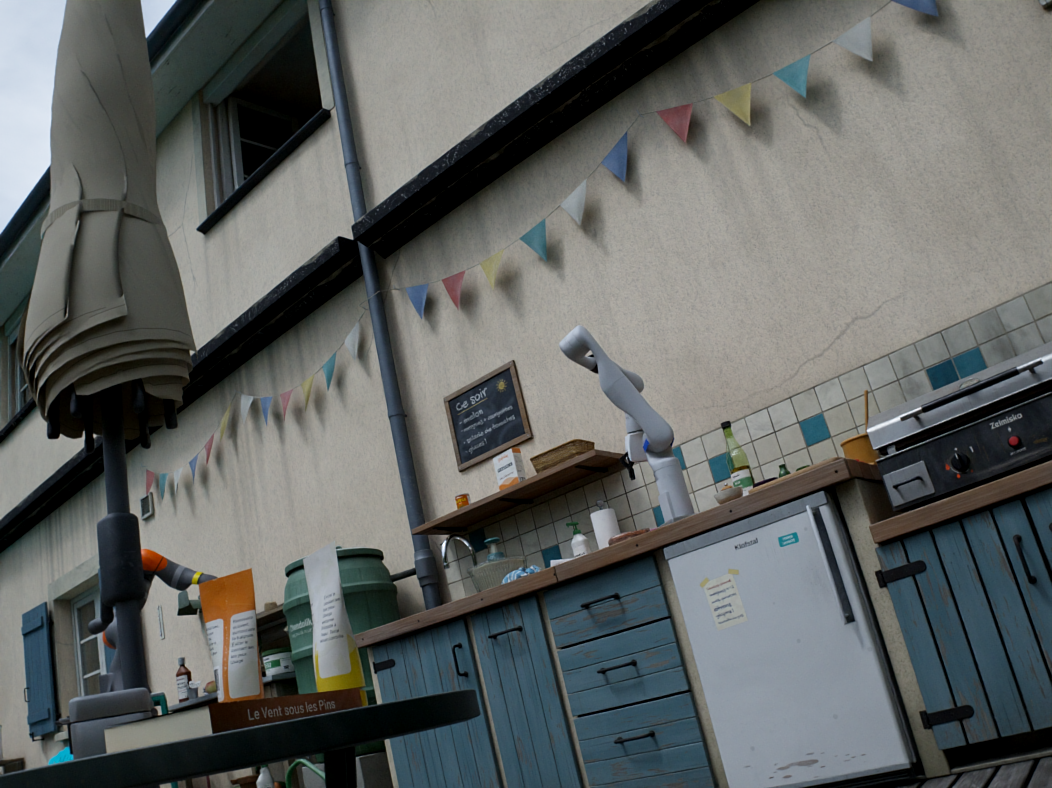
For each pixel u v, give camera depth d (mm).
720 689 2440
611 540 2816
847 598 2242
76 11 1646
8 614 7687
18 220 7404
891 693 2158
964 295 2744
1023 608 1986
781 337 3156
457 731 3098
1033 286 2603
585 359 2920
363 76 5037
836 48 3138
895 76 2976
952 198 2803
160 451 6020
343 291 4860
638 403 2775
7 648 7624
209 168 6216
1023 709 1950
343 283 4826
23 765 7122
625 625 2712
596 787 2694
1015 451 2070
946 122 2840
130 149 1554
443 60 4585
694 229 3452
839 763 2188
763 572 2408
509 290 4050
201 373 5515
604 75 3700
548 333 3867
